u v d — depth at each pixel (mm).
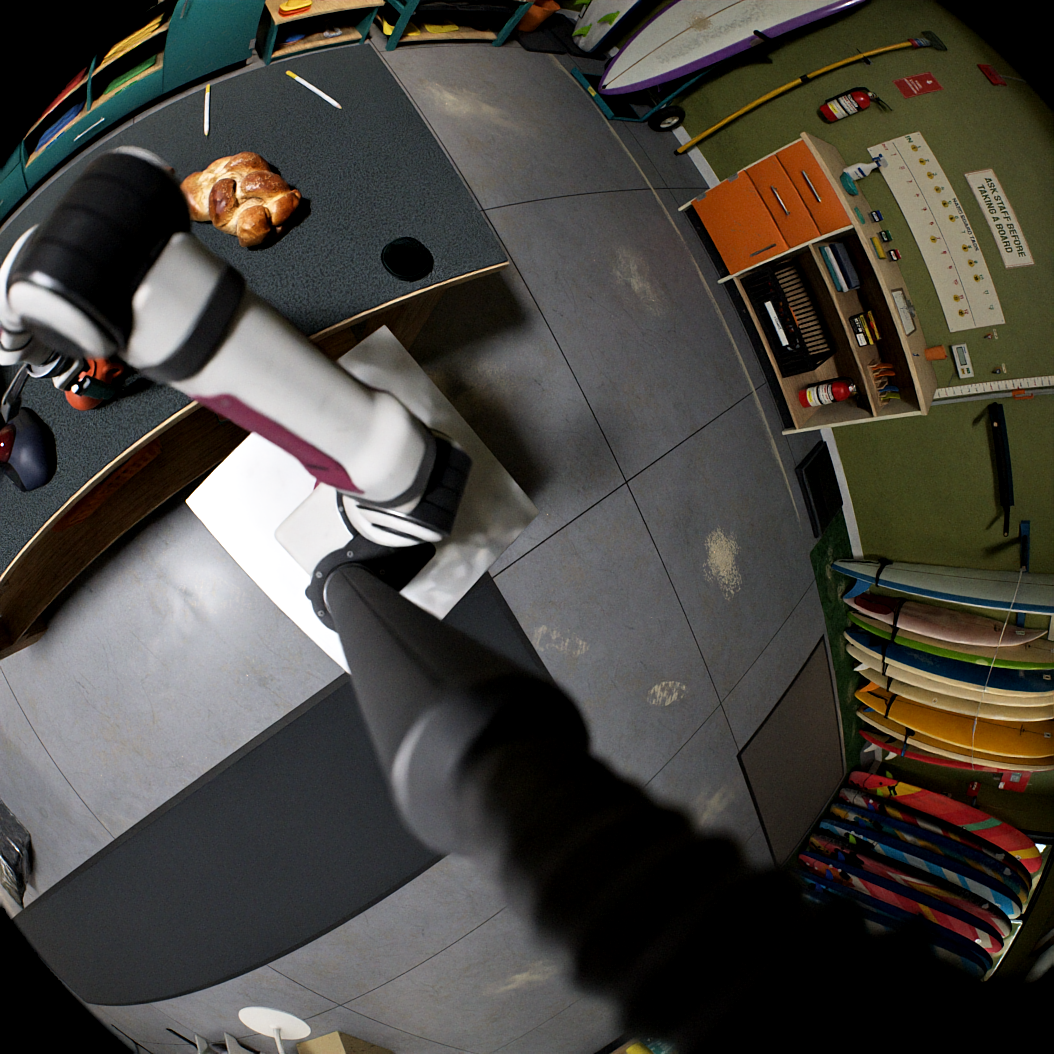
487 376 1503
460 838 80
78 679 806
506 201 1516
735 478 2138
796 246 1661
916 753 2489
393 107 541
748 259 1886
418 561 468
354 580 314
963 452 1839
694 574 1992
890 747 2724
